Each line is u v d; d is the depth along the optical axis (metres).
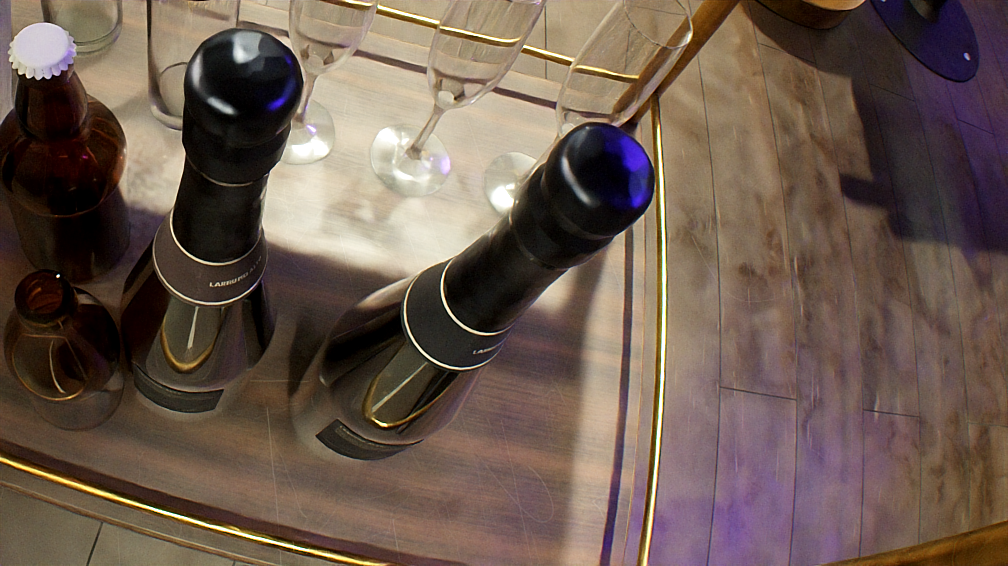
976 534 0.141
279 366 0.502
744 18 0.934
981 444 0.545
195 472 0.461
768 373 0.647
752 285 0.707
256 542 0.395
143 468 0.463
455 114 0.618
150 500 0.451
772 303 0.693
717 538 0.555
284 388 0.493
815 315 0.679
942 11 0.951
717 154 0.807
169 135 0.606
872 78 0.875
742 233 0.745
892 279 0.693
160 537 0.438
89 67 0.642
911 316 0.661
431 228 0.560
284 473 0.460
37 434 0.474
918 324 0.654
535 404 0.479
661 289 0.476
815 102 0.850
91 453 0.468
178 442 0.473
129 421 0.481
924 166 0.785
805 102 0.850
